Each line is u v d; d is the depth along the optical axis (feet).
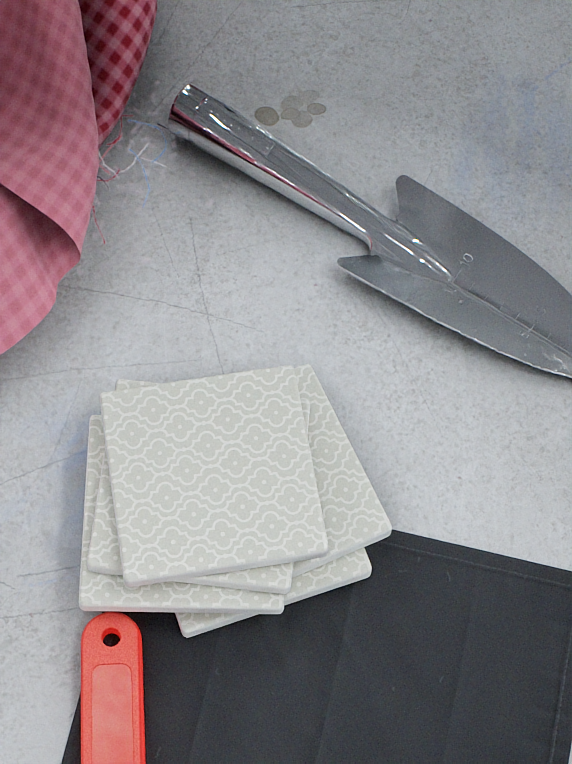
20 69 3.279
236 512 2.971
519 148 3.453
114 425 3.037
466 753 2.946
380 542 3.100
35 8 3.234
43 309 3.186
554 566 3.087
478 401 3.219
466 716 2.972
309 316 3.290
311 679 2.998
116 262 3.338
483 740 2.955
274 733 2.960
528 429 3.196
